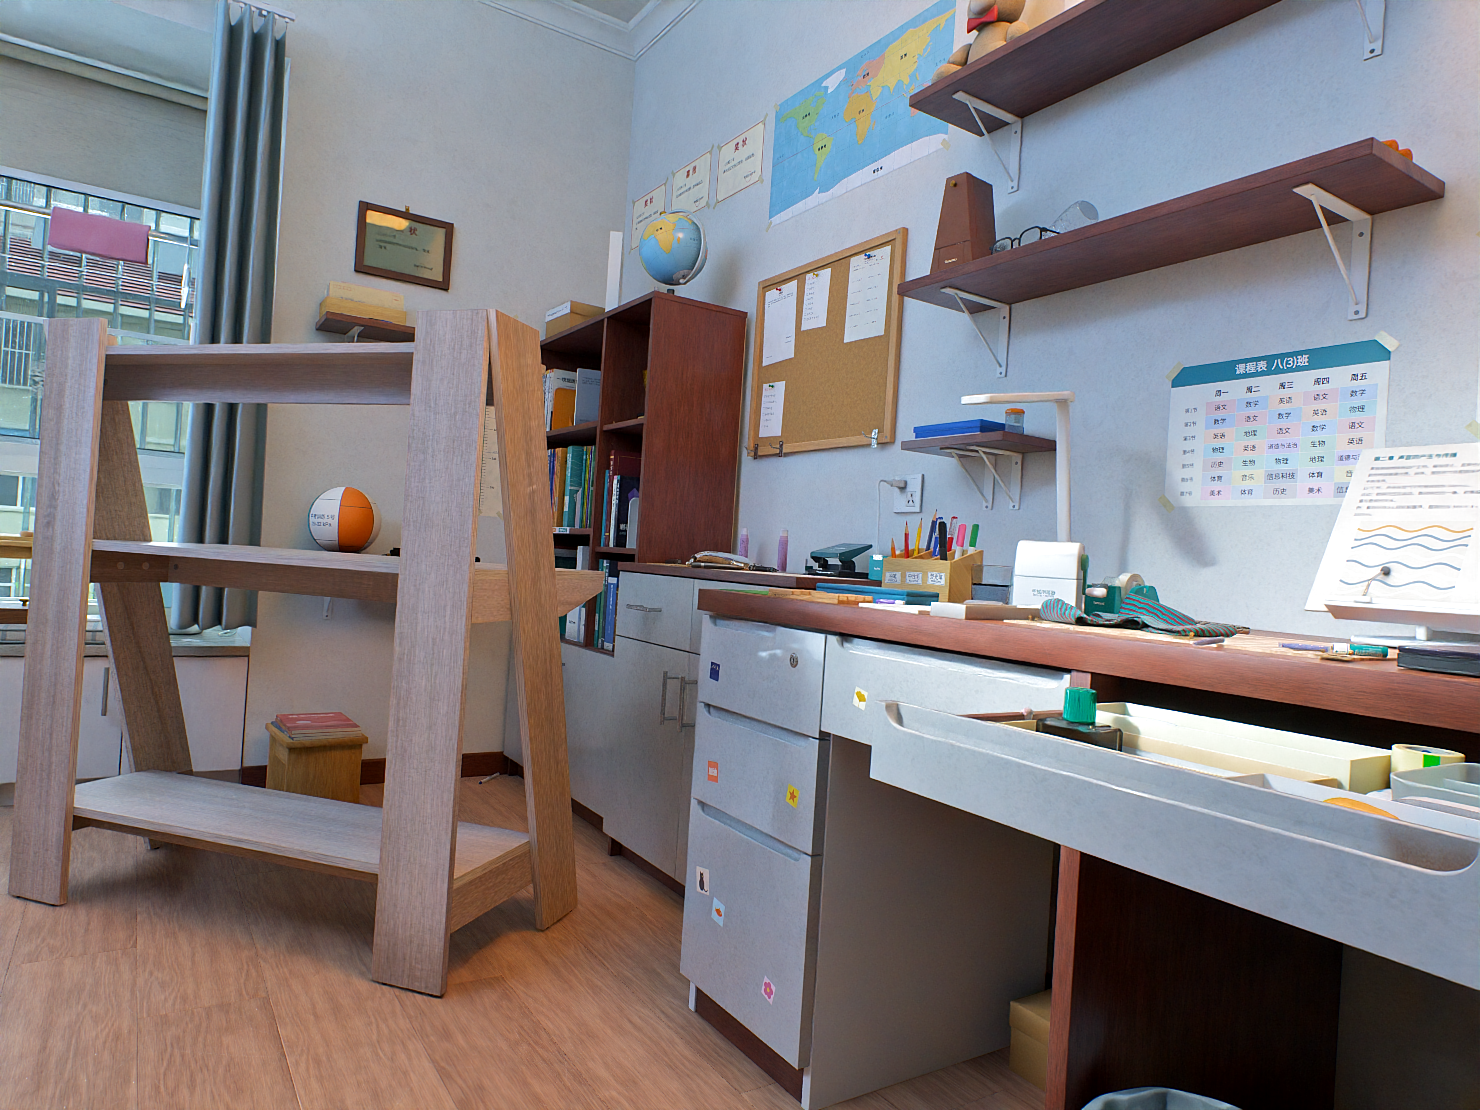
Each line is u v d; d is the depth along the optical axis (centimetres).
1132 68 169.5
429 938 165.6
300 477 291.6
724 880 155.7
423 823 166.6
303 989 165.1
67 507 194.8
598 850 252.0
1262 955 119.0
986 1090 146.9
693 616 214.7
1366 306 134.3
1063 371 178.3
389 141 303.1
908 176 218.5
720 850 157.3
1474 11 125.6
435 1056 146.4
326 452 295.5
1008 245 191.7
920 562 157.8
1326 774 71.8
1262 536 145.1
